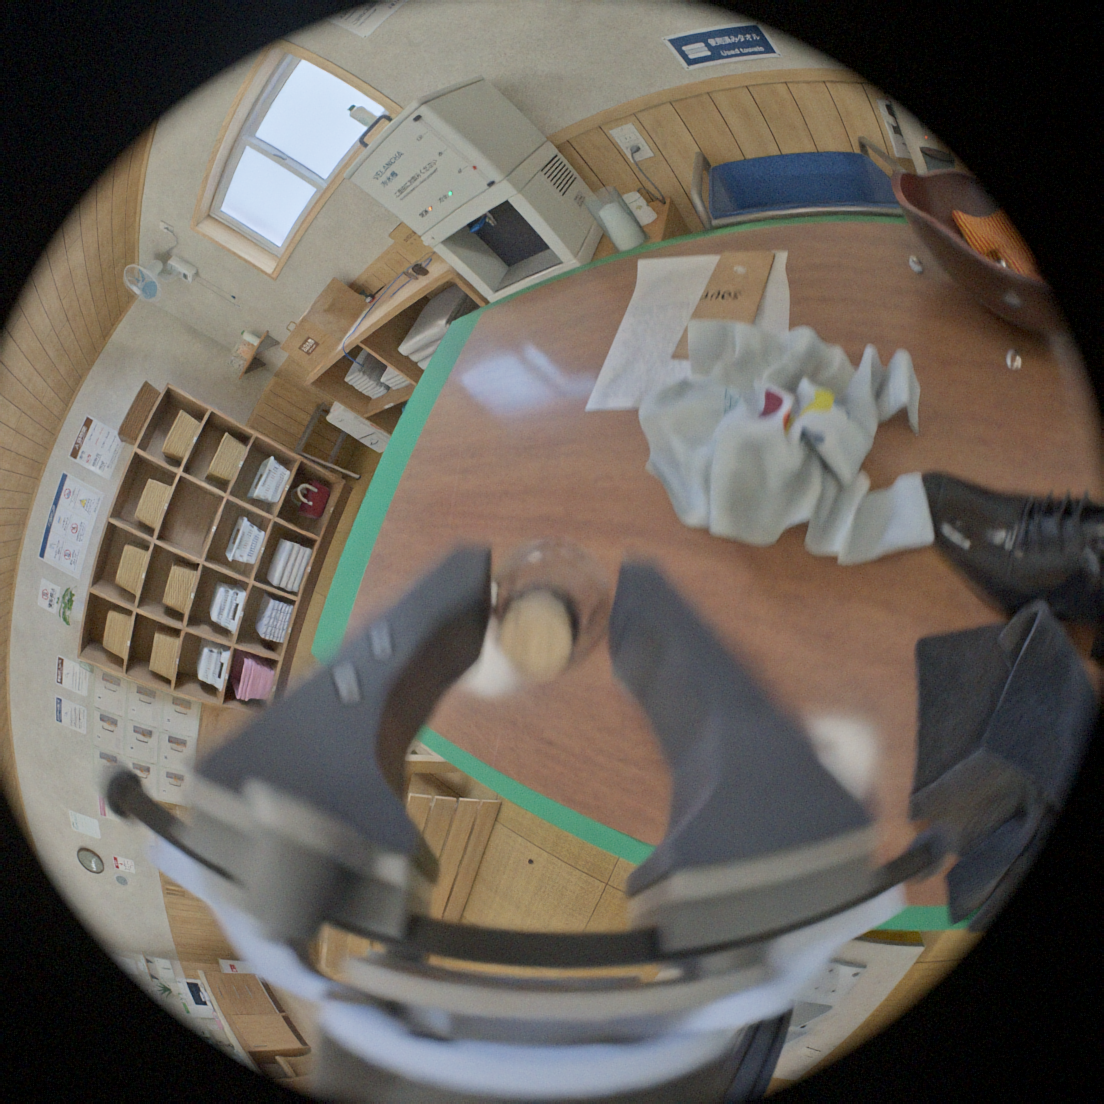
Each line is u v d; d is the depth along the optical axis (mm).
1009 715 97
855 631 208
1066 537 65
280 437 2556
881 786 158
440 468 575
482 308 743
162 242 944
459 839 1041
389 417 2017
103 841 1161
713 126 485
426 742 404
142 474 1751
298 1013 1234
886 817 146
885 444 223
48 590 1171
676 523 321
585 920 819
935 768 135
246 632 2479
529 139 574
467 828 1059
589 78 436
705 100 412
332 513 2615
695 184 483
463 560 99
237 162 686
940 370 193
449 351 743
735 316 344
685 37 227
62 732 1136
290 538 2717
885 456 222
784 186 536
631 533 344
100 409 1381
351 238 1138
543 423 469
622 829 253
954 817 106
